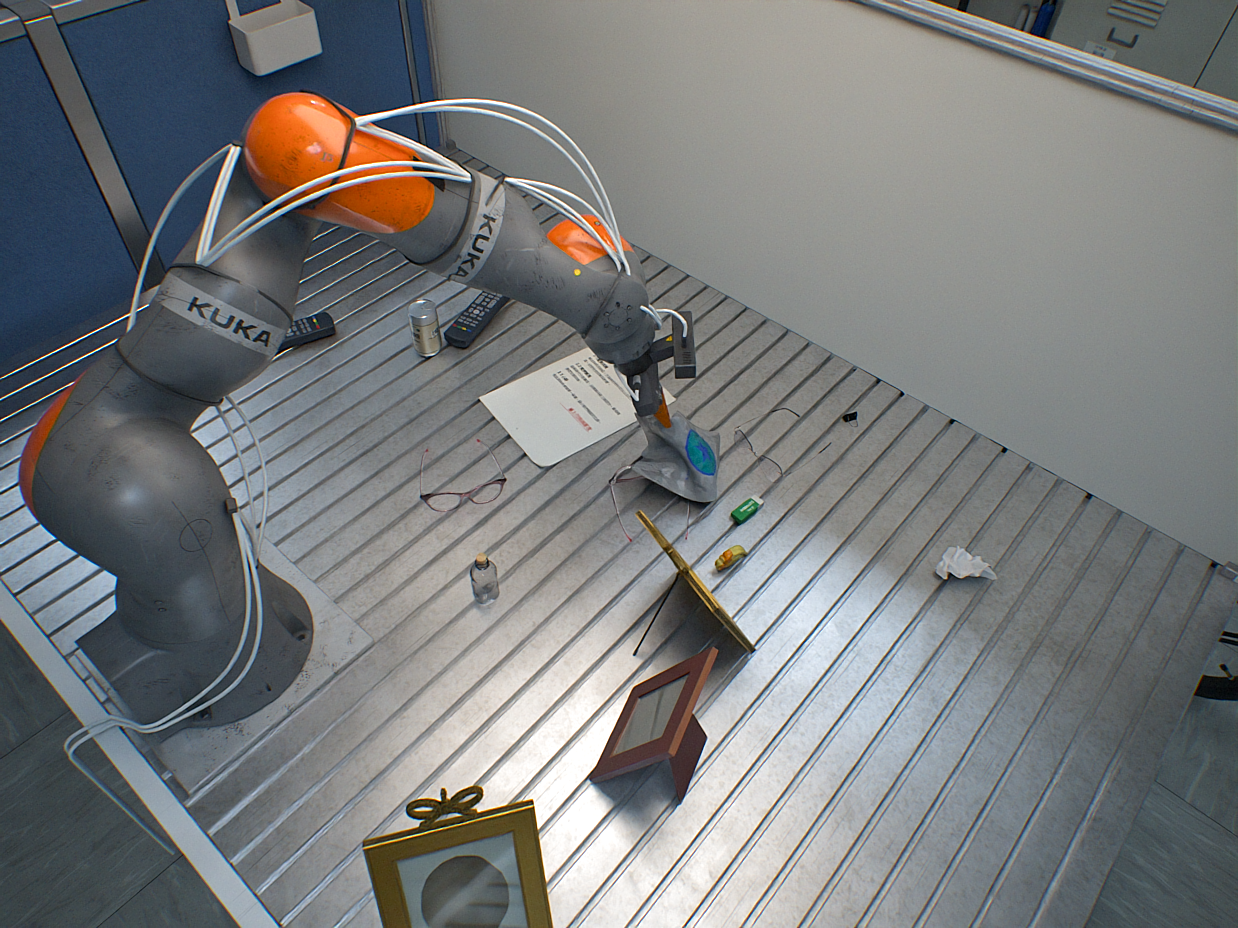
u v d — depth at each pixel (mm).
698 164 1698
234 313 942
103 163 1738
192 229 1955
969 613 1369
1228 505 1366
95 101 1671
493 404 1613
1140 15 2593
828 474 1546
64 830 1781
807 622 1336
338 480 1488
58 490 918
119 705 1204
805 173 1545
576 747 1196
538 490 1487
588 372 1676
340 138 910
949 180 1374
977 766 1197
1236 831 1853
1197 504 1399
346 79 2049
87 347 1681
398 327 1747
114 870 1734
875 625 1336
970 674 1301
